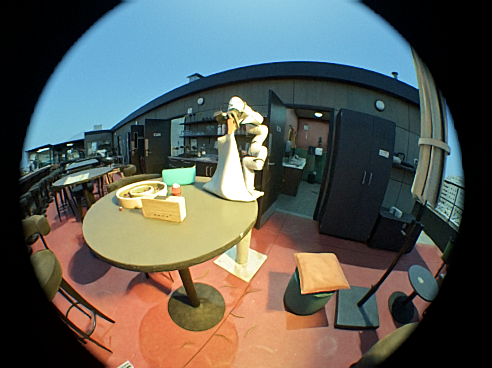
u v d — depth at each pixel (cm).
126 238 28.7
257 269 136.5
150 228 35.2
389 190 158.4
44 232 19.4
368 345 30.9
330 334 57.3
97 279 76.2
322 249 165.5
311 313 79.1
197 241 33.2
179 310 81.3
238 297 103.5
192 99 308.1
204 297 98.7
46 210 117.5
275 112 172.6
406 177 133.4
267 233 204.3
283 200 333.8
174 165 308.6
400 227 118.6
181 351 47.8
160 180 82.2
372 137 126.6
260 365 43.2
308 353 46.7
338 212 176.3
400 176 140.9
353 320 58.5
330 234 194.5
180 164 296.5
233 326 75.6
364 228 158.2
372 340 33.1
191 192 65.7
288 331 69.1
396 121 121.5
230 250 163.8
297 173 344.6
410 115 98.6
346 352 35.5
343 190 166.3
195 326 70.5
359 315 60.6
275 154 205.0
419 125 91.3
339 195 170.7
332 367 27.8
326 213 186.1
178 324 68.8
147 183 64.8
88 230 26.0
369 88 129.2
